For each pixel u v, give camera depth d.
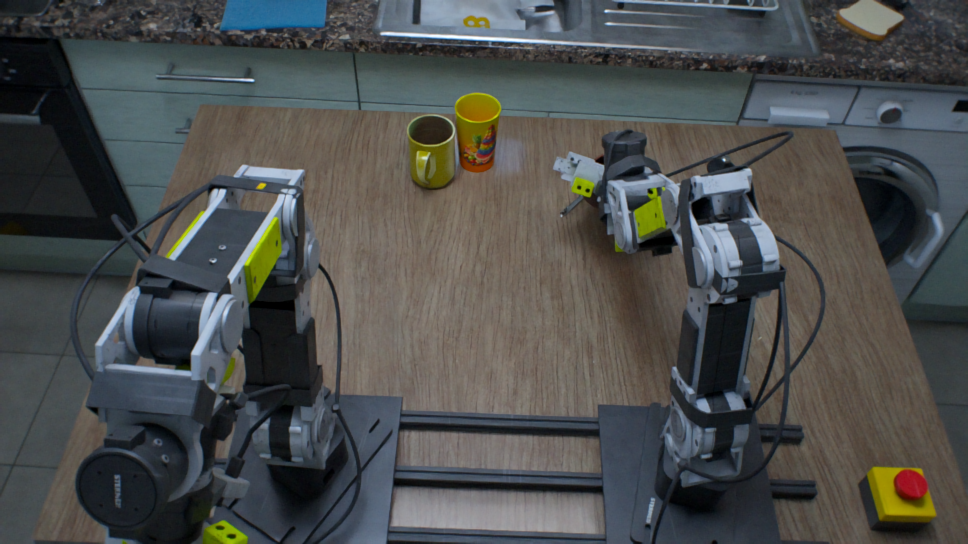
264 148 1.519
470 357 1.238
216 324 0.594
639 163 1.088
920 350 2.227
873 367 1.246
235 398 0.633
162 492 0.542
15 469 1.931
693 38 1.590
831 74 1.557
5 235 2.100
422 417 1.151
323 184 1.463
